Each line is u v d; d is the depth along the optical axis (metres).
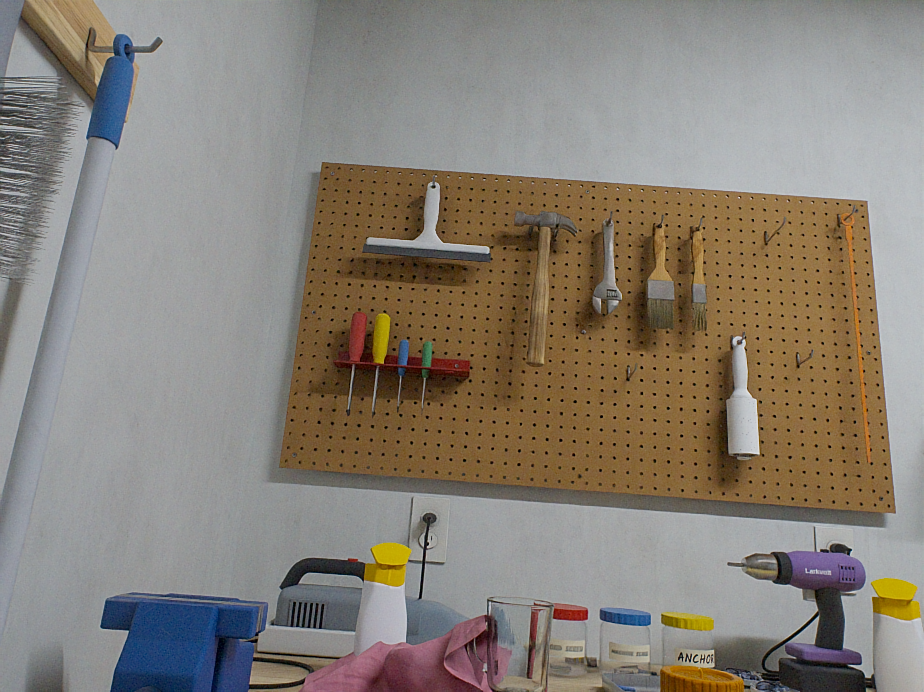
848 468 1.235
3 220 0.432
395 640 0.887
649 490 1.220
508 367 1.276
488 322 1.298
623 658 1.009
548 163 1.413
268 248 1.269
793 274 1.332
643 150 1.424
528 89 1.459
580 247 1.341
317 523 1.220
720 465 1.233
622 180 1.405
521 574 1.202
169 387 0.885
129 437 0.787
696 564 1.210
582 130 1.435
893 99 1.464
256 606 0.642
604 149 1.424
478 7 1.512
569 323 1.300
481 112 1.443
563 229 1.350
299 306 1.326
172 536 0.929
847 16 1.518
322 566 1.090
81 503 0.696
